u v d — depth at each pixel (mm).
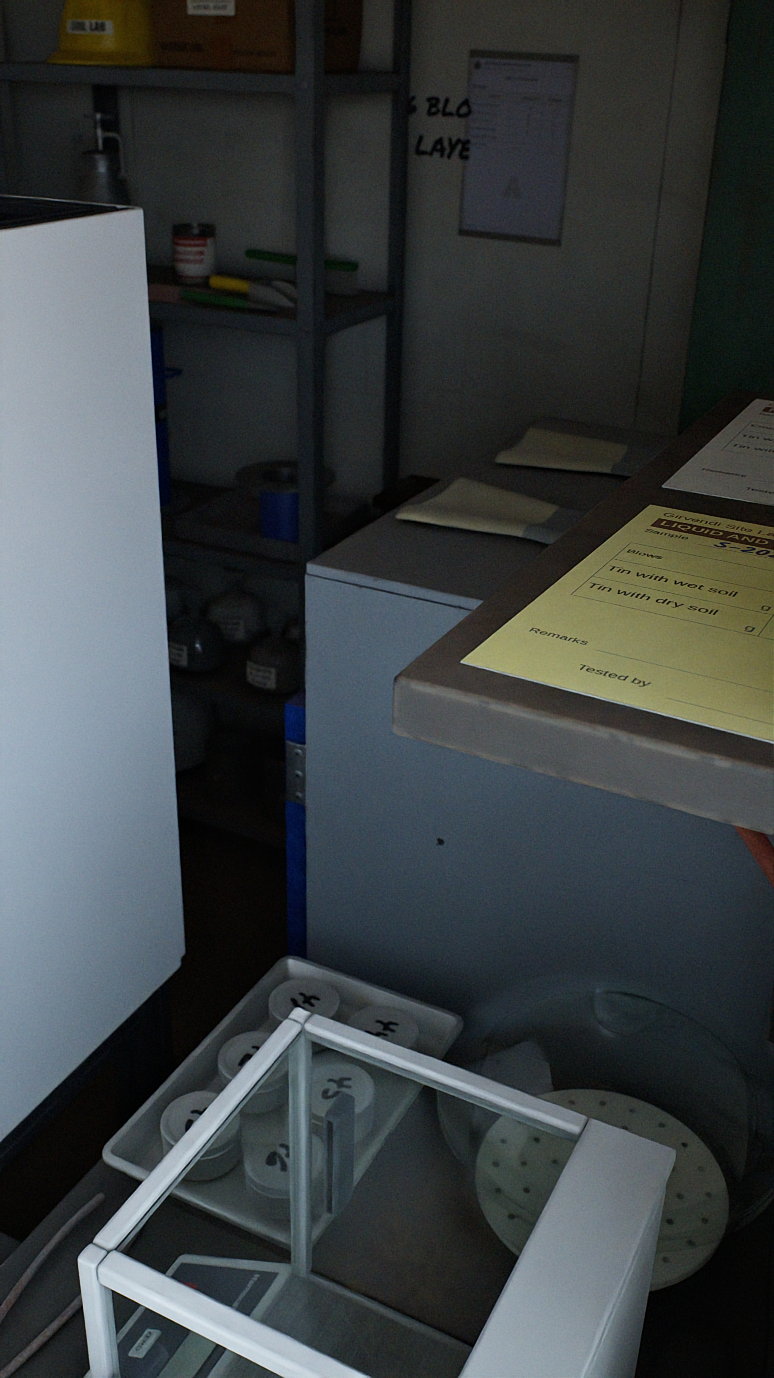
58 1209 1048
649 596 532
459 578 1189
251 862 2973
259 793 3014
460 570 1207
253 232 2704
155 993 1384
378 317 2648
